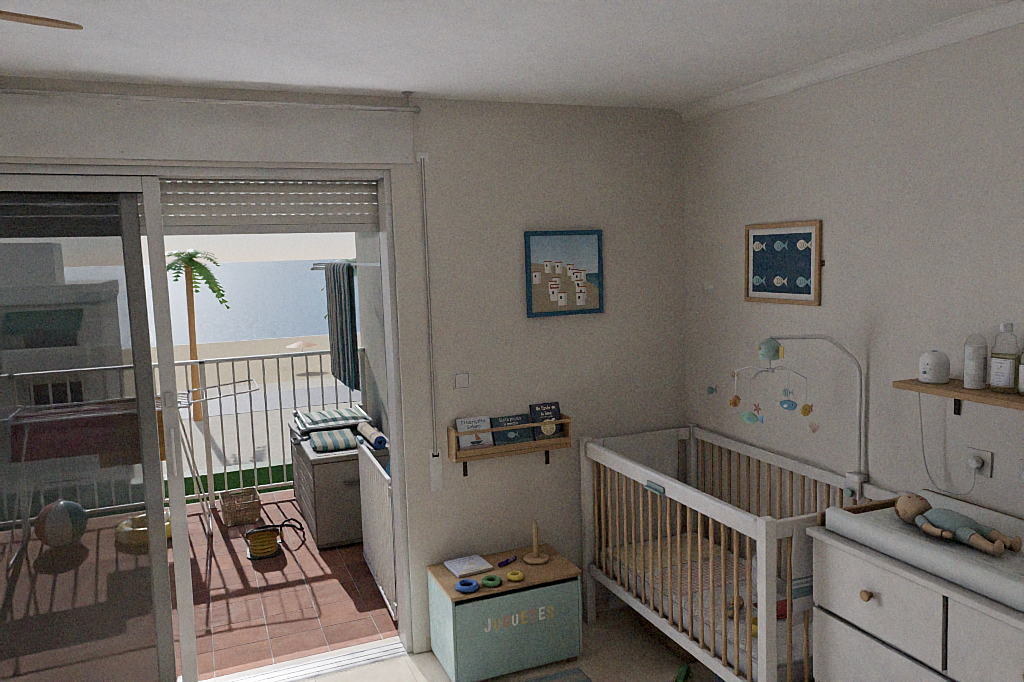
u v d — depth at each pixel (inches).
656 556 142.91
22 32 90.12
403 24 90.04
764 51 108.85
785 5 88.32
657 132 150.11
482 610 128.60
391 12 85.52
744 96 134.62
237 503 212.00
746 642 111.84
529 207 141.57
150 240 119.66
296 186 132.29
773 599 101.33
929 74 102.67
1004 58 93.60
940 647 83.72
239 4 81.64
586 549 147.89
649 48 104.62
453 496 141.29
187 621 127.00
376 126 129.40
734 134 138.71
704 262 149.30
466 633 127.90
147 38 93.23
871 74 110.98
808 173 123.11
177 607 126.24
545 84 124.66
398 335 135.24
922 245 105.24
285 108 123.80
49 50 97.71
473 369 140.43
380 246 138.15
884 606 90.06
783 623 117.10
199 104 119.14
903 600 87.56
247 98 122.02
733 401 121.63
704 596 126.60
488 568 135.85
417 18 87.94
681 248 154.66
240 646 146.67
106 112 114.68
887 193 109.78
